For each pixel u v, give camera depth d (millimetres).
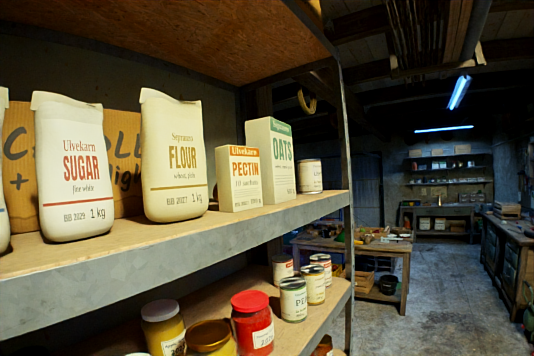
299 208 492
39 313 134
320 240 2896
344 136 822
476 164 4373
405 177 5305
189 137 345
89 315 529
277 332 566
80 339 496
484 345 1538
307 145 6703
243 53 764
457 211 4232
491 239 2627
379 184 5621
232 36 654
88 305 169
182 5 485
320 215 584
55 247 201
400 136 5282
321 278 688
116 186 416
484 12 694
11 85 380
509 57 1435
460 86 1960
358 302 2733
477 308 2092
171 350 424
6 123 258
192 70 843
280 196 527
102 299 180
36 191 301
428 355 1635
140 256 215
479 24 782
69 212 216
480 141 4276
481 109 3410
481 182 4340
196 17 541
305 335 544
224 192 421
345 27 1443
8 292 118
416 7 1166
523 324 1591
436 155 4670
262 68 894
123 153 427
